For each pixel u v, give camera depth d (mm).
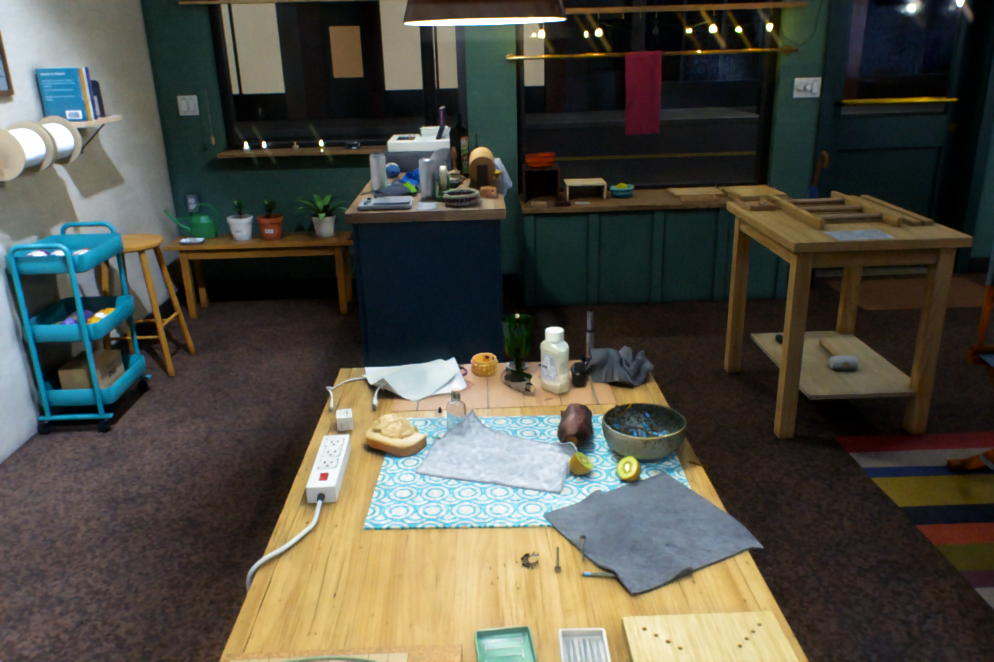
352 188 5051
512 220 5146
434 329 3180
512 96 4892
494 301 3148
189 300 4800
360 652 1046
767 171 5171
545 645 1071
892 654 2070
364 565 1248
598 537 1286
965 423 3280
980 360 2781
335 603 1164
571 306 4877
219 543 2613
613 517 1318
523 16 1218
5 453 3206
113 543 2631
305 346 4337
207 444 3278
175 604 2330
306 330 4585
